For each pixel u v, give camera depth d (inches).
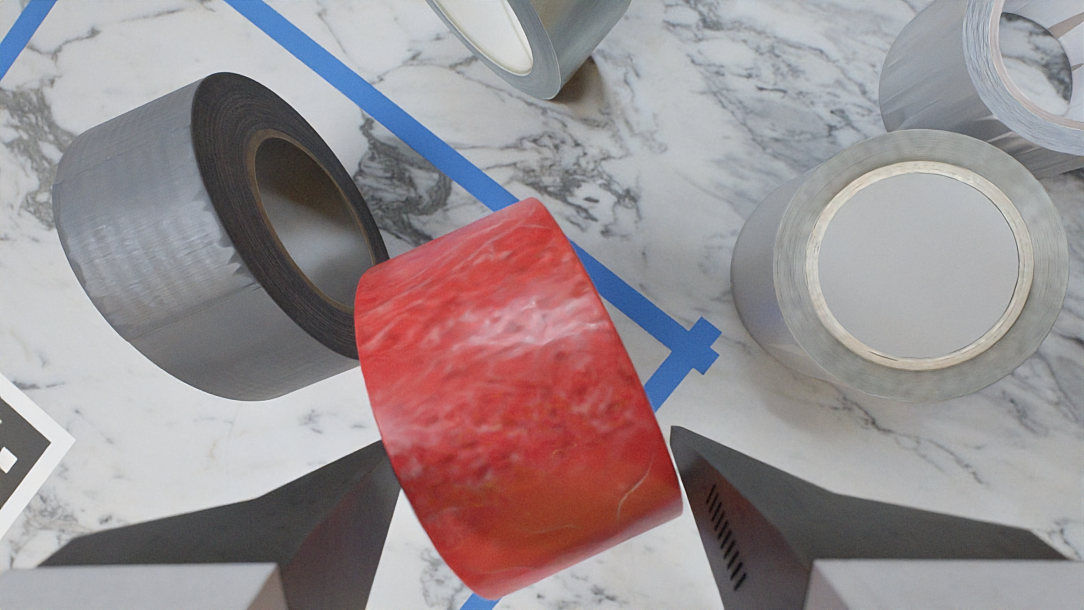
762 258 7.74
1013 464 8.81
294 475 10.09
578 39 6.96
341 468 3.71
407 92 9.87
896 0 9.00
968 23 7.14
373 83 9.94
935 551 2.47
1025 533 2.59
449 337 3.95
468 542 3.87
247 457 10.19
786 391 9.17
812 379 9.13
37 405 10.64
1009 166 7.01
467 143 9.75
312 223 8.88
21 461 10.66
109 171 5.16
